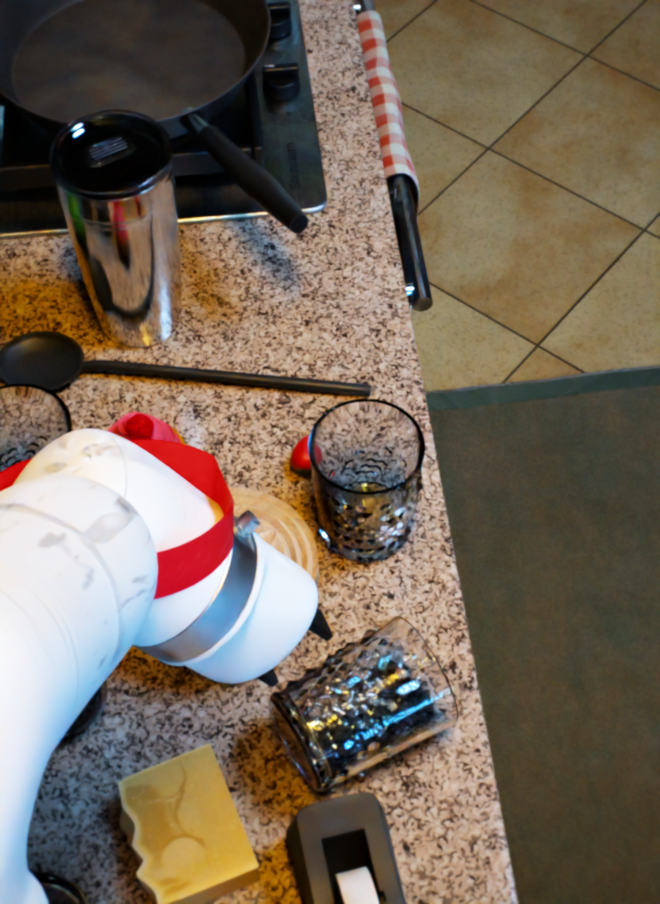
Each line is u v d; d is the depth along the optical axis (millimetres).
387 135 1521
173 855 856
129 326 1099
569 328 2304
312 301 1154
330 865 848
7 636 388
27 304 1155
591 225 2441
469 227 2442
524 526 2074
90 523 497
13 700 383
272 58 1326
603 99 2634
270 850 883
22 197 1220
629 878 1765
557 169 2525
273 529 948
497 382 2239
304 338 1130
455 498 2105
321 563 1006
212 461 646
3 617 392
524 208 2468
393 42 2739
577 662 1942
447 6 2803
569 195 2485
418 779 910
